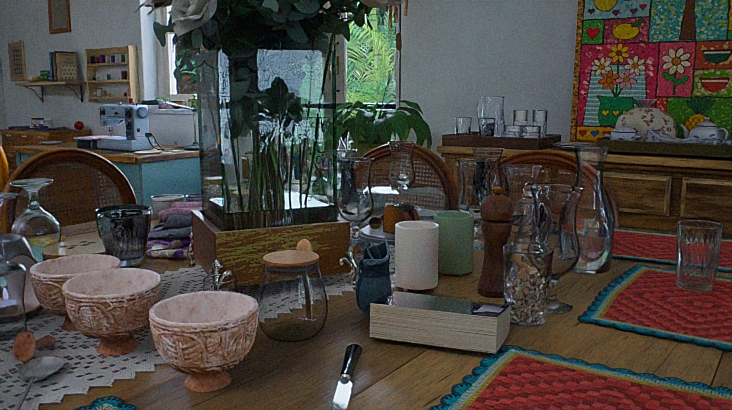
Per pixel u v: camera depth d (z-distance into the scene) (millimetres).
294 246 1104
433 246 1114
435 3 3318
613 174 2502
